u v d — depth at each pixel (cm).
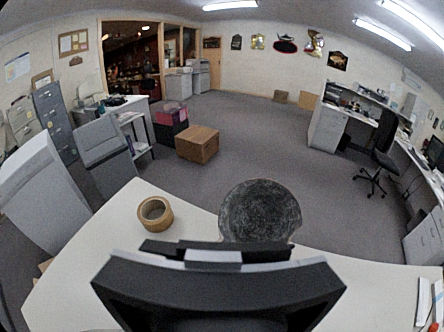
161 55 326.5
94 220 38.0
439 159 64.0
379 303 17.1
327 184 162.9
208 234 40.2
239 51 416.6
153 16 235.6
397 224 105.4
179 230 40.4
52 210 62.2
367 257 86.6
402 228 99.0
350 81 320.8
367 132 208.9
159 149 204.4
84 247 30.0
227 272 5.1
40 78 83.6
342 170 186.0
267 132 259.2
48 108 107.4
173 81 367.0
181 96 386.1
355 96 189.7
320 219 125.2
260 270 5.3
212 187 154.5
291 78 405.2
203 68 425.1
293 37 324.4
